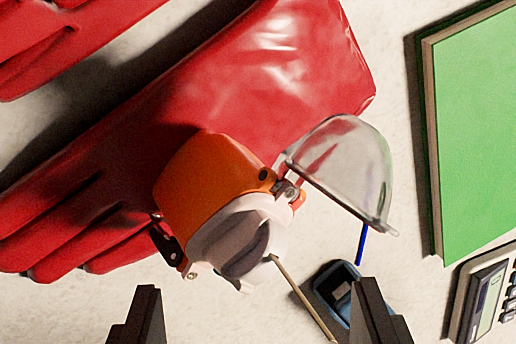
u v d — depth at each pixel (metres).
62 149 0.273
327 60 0.309
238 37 0.272
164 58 0.287
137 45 0.277
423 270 0.486
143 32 0.275
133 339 0.153
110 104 0.287
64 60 0.253
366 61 0.342
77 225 0.295
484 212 0.447
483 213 0.447
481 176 0.421
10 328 0.333
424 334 0.544
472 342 0.547
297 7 0.281
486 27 0.345
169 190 0.279
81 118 0.284
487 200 0.440
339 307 0.406
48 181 0.275
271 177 0.237
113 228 0.302
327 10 0.296
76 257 0.309
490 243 0.509
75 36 0.250
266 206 0.241
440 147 0.384
